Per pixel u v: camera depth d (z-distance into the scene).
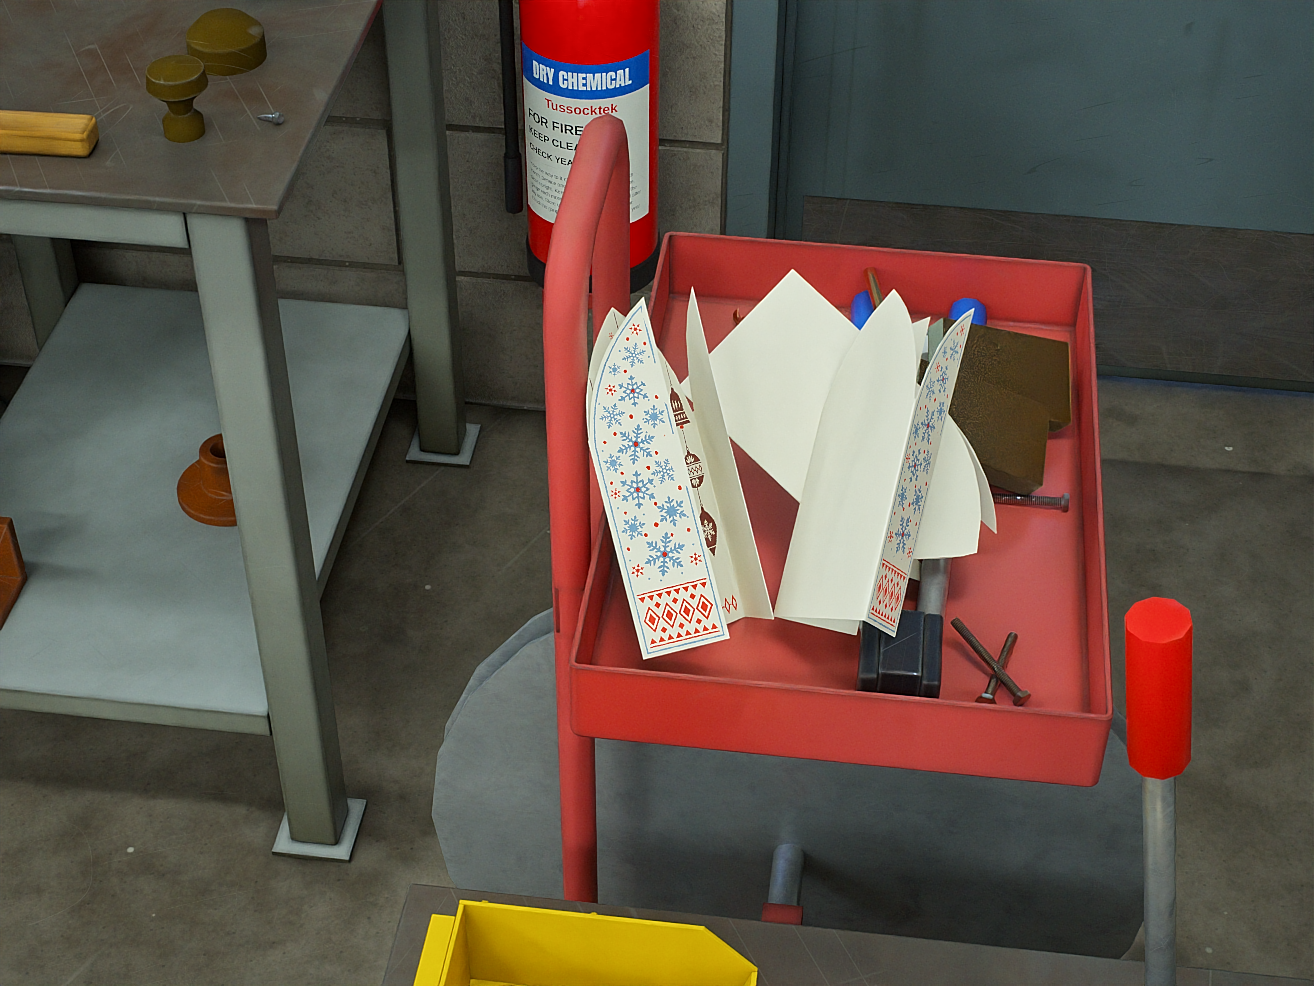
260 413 1.740
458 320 2.488
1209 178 2.482
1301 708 2.265
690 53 2.285
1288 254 2.535
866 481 1.226
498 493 2.527
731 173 2.373
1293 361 2.637
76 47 1.733
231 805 2.154
